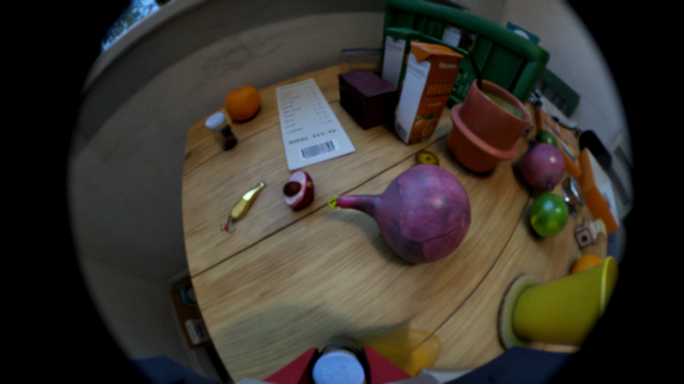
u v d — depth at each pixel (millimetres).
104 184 157
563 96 389
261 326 105
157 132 228
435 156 196
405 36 166
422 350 94
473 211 162
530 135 250
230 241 145
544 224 117
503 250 136
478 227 152
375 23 339
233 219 156
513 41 112
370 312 116
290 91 292
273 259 139
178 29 132
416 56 129
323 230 155
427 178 102
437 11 166
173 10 89
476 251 139
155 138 232
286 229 155
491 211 161
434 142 220
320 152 204
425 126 189
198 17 141
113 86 93
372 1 282
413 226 96
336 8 268
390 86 202
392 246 116
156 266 439
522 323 75
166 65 162
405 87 166
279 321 110
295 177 163
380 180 184
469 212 96
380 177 186
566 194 164
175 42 145
